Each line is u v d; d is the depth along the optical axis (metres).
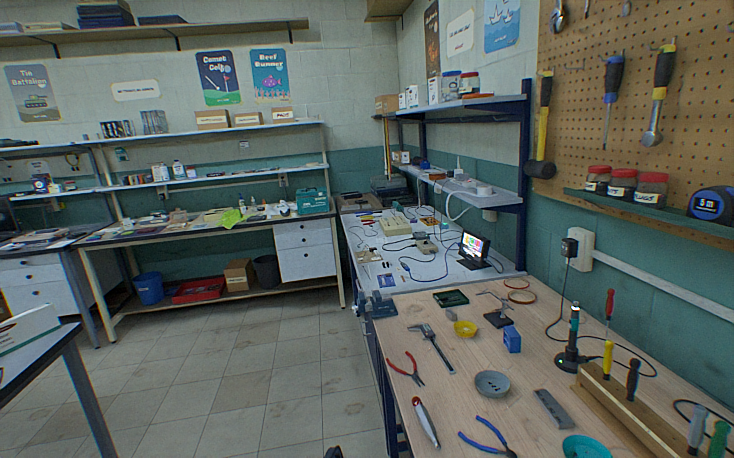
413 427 0.756
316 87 2.987
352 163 3.202
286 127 3.039
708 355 0.762
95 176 2.899
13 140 2.672
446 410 0.792
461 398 0.822
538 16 1.169
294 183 3.177
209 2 2.716
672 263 0.817
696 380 0.795
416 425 0.761
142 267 3.190
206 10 2.727
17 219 2.668
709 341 0.756
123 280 3.195
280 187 3.169
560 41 1.040
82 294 2.545
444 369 0.920
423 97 1.773
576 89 1.001
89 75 2.734
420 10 2.298
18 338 1.195
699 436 0.563
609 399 0.723
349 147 3.160
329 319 2.766
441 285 1.376
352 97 3.049
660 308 0.861
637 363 0.664
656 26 0.754
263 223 2.583
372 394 1.968
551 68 1.092
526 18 1.232
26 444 1.843
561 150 1.094
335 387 2.046
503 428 0.735
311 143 3.104
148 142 2.919
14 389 1.040
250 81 2.904
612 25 0.860
